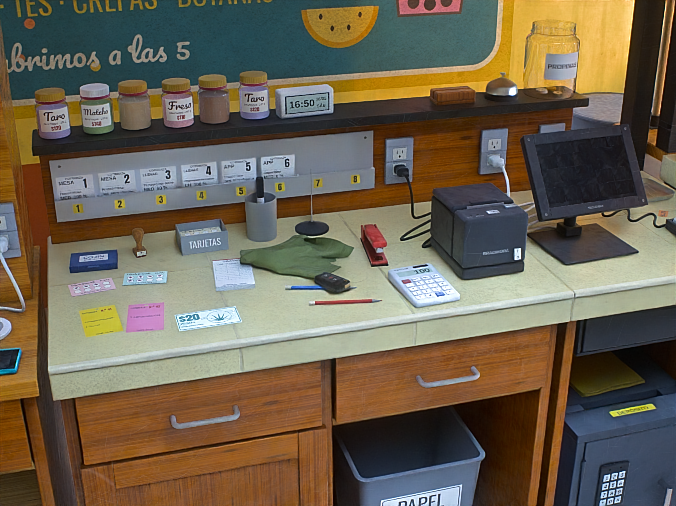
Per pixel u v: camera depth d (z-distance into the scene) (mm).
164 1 3382
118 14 3354
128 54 3424
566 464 2186
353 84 3723
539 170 1970
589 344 1965
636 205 2020
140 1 3358
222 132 2027
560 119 2318
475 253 1881
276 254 1956
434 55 3770
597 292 1873
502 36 3820
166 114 2016
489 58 3844
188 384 1707
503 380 1917
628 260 1995
